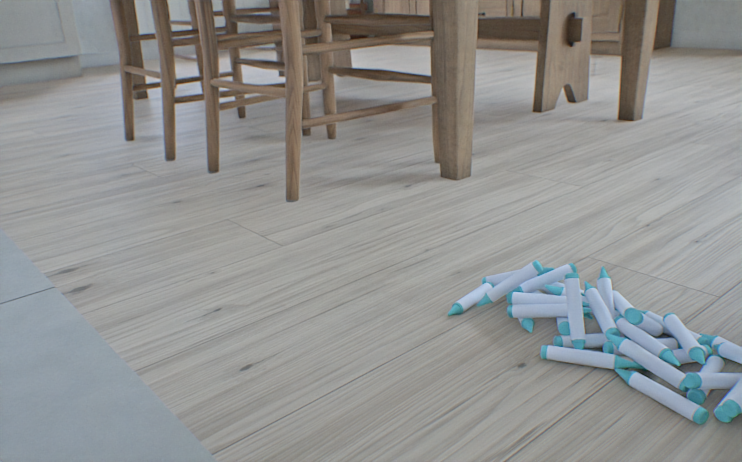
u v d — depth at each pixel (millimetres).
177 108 2400
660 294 838
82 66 4003
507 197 1237
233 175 1489
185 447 606
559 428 603
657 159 1423
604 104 2032
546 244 1013
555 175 1353
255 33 1673
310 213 1212
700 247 970
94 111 2437
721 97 2034
